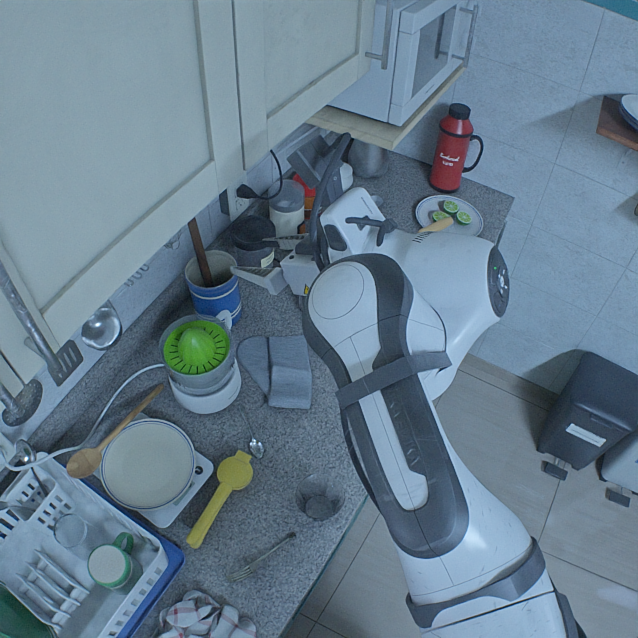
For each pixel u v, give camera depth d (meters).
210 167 0.624
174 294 1.218
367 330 0.399
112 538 0.881
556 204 1.510
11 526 0.885
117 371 1.127
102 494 0.940
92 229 0.497
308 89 0.752
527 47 1.215
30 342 0.455
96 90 0.419
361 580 1.675
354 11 0.776
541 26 1.152
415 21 0.859
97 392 1.086
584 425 1.688
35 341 0.420
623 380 1.676
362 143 1.516
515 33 1.205
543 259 1.680
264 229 1.236
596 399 1.630
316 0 0.664
